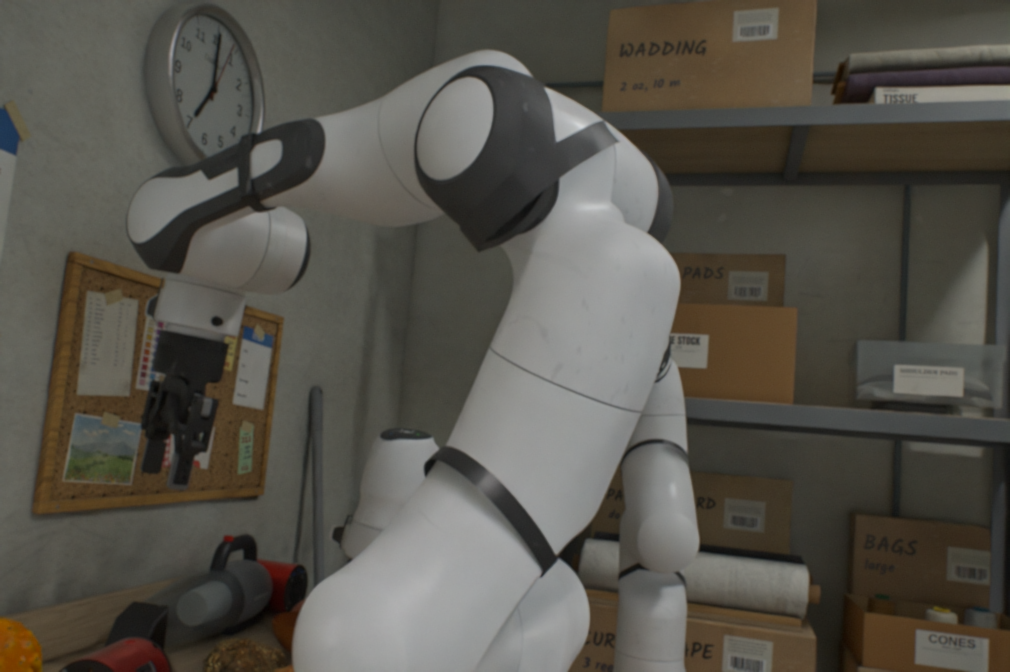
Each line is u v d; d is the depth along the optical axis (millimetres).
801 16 1714
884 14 2061
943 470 1899
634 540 1264
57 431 1110
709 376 1689
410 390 2299
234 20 1389
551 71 2297
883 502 1926
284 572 1470
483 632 491
